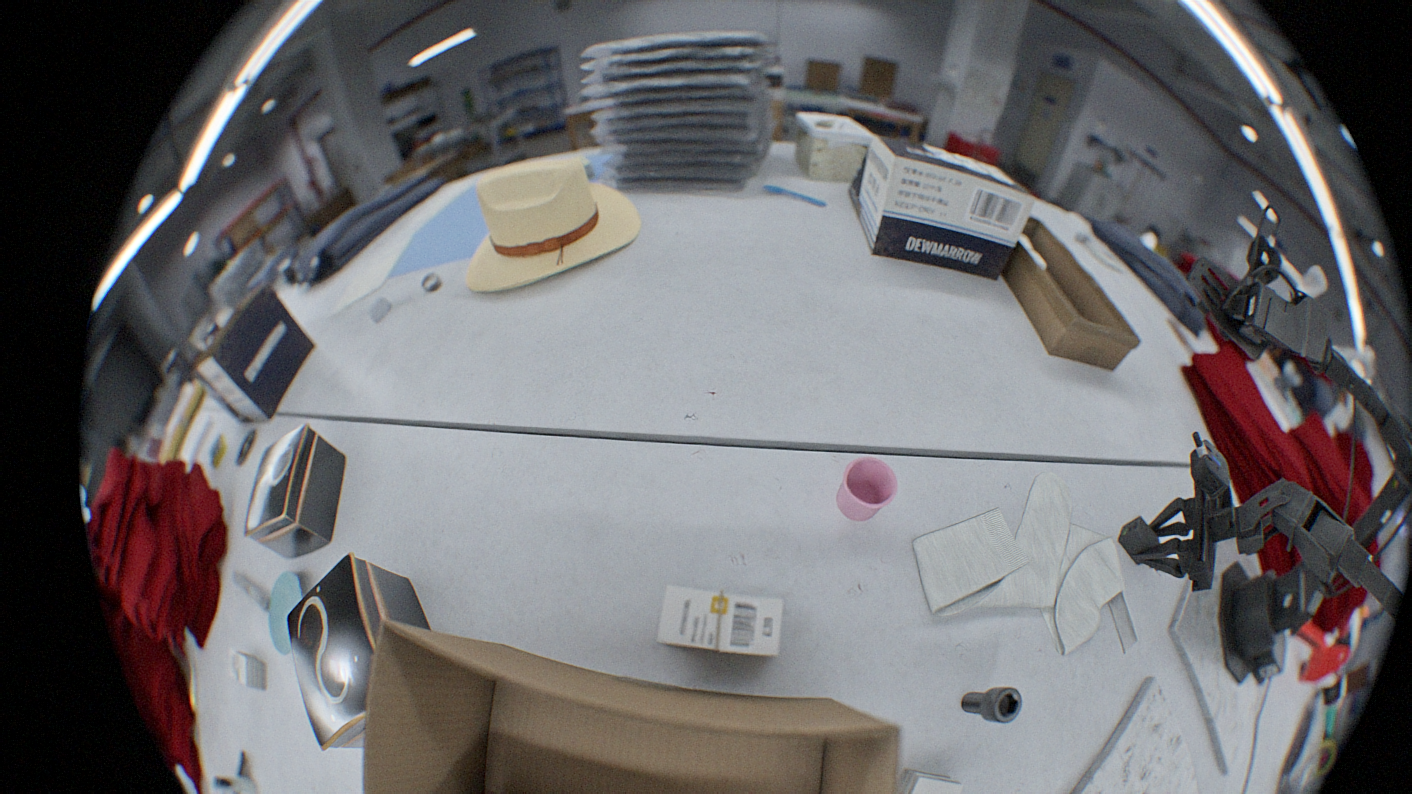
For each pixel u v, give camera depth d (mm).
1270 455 262
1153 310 685
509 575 299
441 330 489
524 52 3735
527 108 4672
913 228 548
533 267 545
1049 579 295
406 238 750
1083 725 212
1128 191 3211
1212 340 697
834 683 264
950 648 276
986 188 456
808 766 219
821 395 424
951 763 217
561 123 4998
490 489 345
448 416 395
